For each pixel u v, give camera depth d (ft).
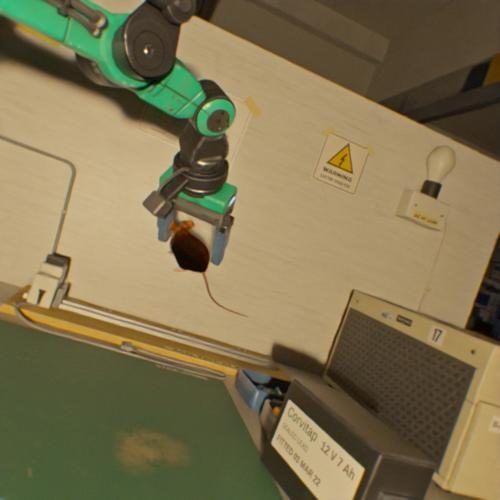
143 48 1.100
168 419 1.760
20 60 2.805
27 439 1.308
